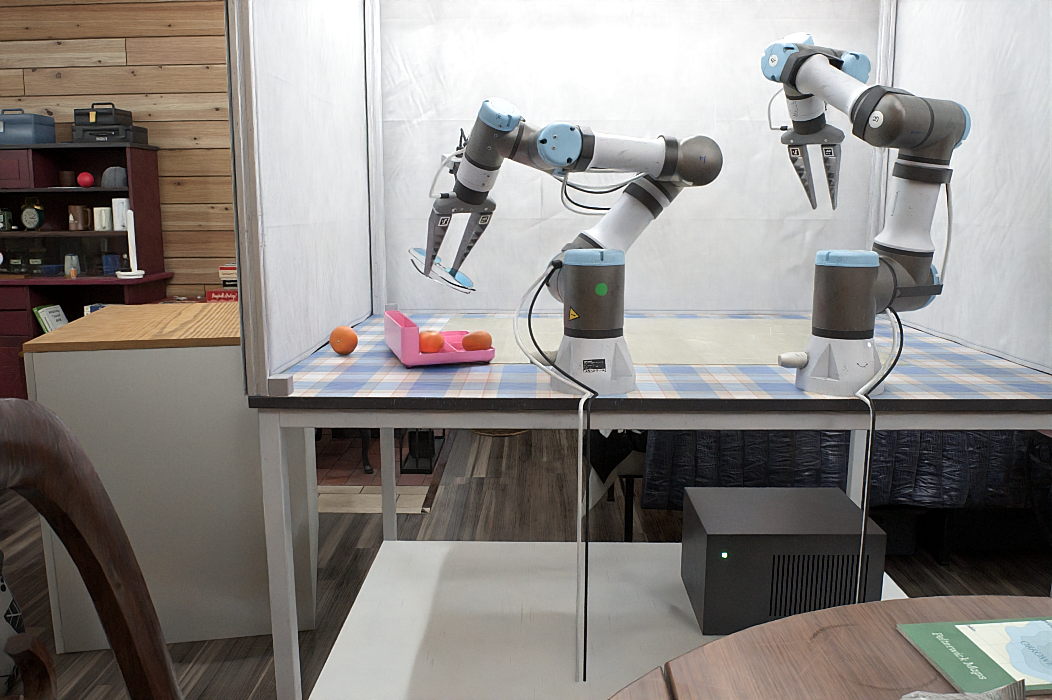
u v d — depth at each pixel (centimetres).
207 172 419.4
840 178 203.5
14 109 399.9
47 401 191.0
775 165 203.2
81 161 417.9
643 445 234.5
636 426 120.0
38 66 411.0
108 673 193.3
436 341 147.5
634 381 123.6
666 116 201.6
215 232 424.5
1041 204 136.7
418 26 199.2
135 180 394.6
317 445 378.6
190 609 206.7
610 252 118.7
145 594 53.5
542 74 200.5
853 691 60.3
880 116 113.5
